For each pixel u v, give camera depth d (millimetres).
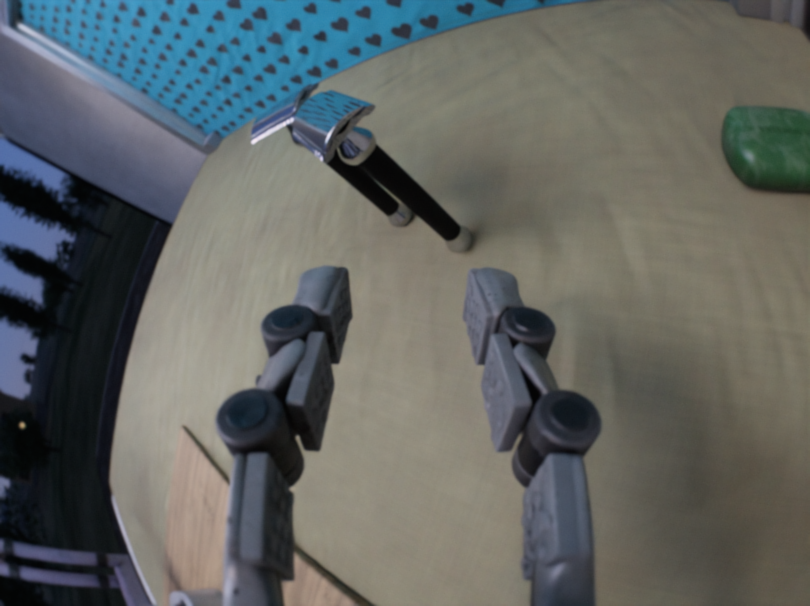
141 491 459
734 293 131
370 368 249
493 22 313
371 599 184
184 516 326
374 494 213
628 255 173
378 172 163
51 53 335
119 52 426
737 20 142
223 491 291
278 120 168
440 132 291
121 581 237
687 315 145
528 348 69
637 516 128
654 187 173
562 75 236
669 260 158
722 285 136
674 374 141
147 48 428
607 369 163
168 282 622
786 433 93
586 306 179
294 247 357
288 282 342
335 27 387
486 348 85
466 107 284
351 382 255
